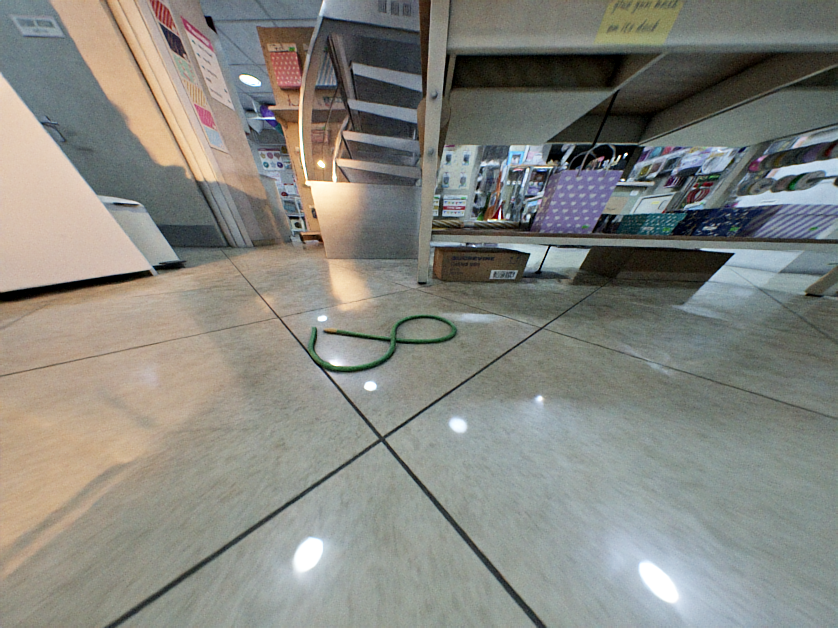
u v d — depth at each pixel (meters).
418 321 0.511
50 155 0.603
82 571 0.137
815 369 0.361
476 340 0.430
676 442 0.230
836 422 0.259
